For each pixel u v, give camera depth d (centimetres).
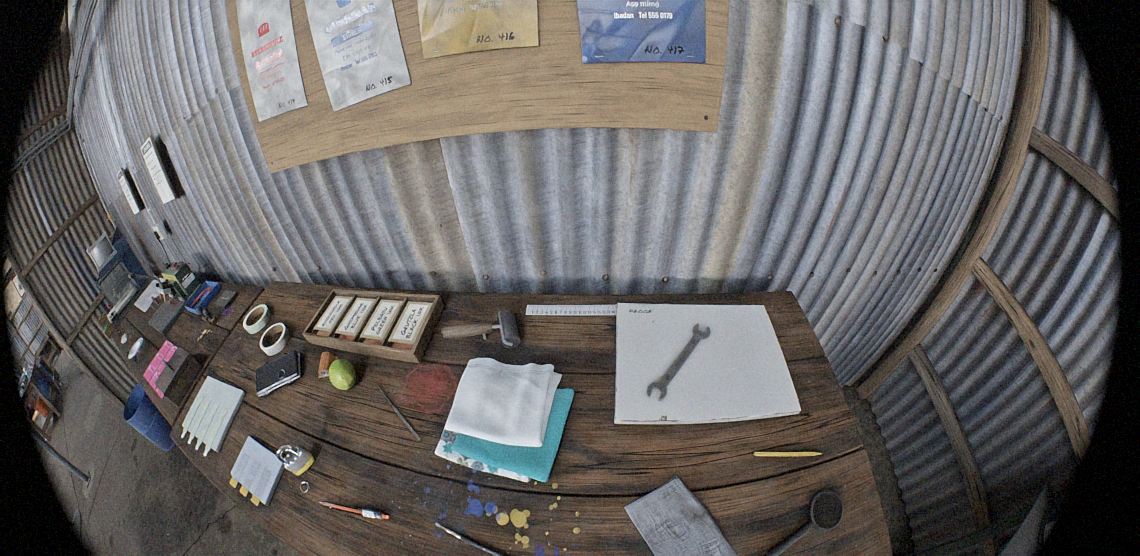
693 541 29.2
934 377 63.6
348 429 43.7
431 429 45.4
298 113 46.2
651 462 40.0
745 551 26.3
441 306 67.0
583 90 44.4
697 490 35.5
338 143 50.8
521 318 64.9
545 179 62.8
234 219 75.5
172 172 60.1
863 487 27.1
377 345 55.2
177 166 59.0
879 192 53.6
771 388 45.2
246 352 54.8
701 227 65.9
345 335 59.2
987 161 36.4
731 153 56.2
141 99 36.7
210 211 72.3
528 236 71.5
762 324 56.5
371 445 41.9
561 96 45.2
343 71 41.6
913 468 61.7
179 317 67.6
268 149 50.9
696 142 55.7
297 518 28.3
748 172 56.7
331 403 47.5
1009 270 32.7
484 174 63.2
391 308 64.7
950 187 45.8
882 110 42.1
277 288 75.5
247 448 34.6
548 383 50.0
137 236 91.0
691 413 44.3
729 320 58.4
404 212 70.0
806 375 47.0
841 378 110.8
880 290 74.6
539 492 38.5
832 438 36.0
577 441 43.8
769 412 41.8
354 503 33.2
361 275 85.0
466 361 56.7
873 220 57.9
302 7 32.7
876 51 34.4
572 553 30.1
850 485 28.4
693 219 65.7
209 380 44.5
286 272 87.9
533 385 49.8
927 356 71.8
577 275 77.5
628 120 46.8
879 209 55.9
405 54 40.9
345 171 62.1
